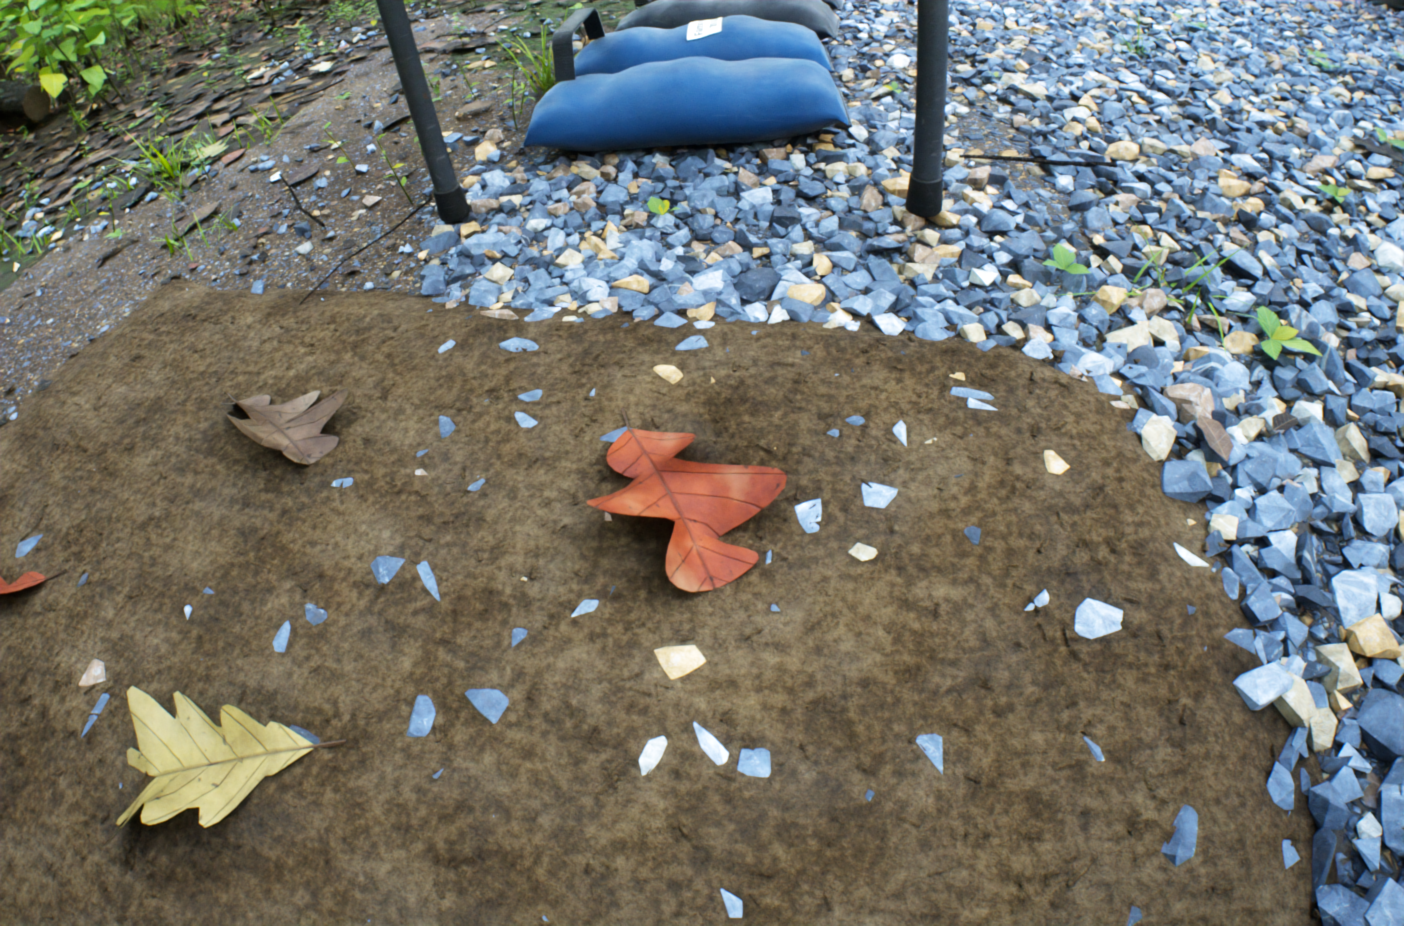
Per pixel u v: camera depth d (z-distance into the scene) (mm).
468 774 257
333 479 424
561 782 249
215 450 465
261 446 461
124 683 307
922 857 195
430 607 334
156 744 268
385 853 229
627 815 233
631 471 384
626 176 716
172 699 298
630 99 718
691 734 258
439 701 289
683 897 202
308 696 297
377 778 259
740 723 258
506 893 212
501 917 204
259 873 222
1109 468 314
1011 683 241
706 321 495
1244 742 185
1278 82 675
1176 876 155
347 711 288
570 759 258
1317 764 168
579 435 422
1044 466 328
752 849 213
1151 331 391
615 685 284
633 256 585
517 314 549
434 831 236
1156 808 178
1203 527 276
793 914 189
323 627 331
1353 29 836
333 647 320
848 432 381
